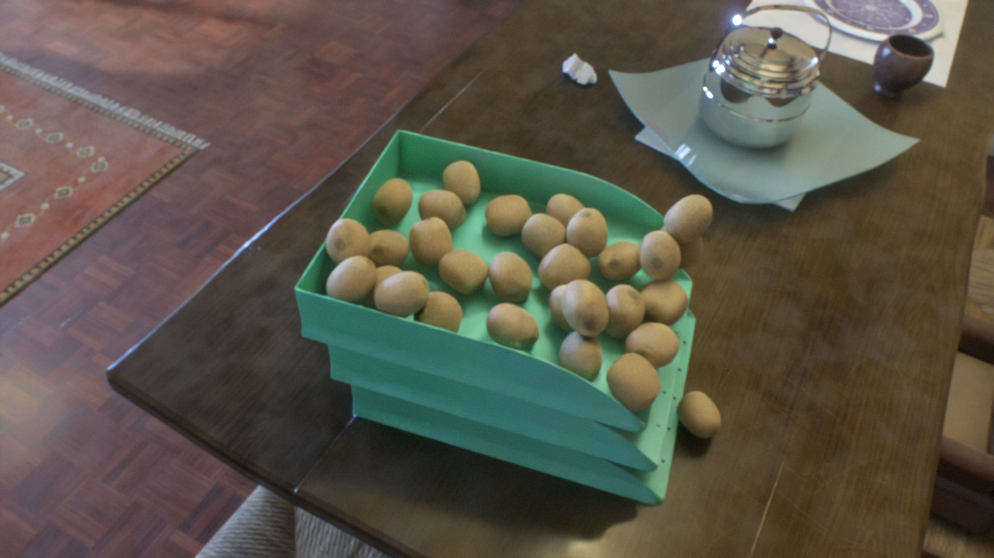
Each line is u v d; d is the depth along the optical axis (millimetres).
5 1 2773
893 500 783
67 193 2109
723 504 771
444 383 730
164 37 2659
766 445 819
